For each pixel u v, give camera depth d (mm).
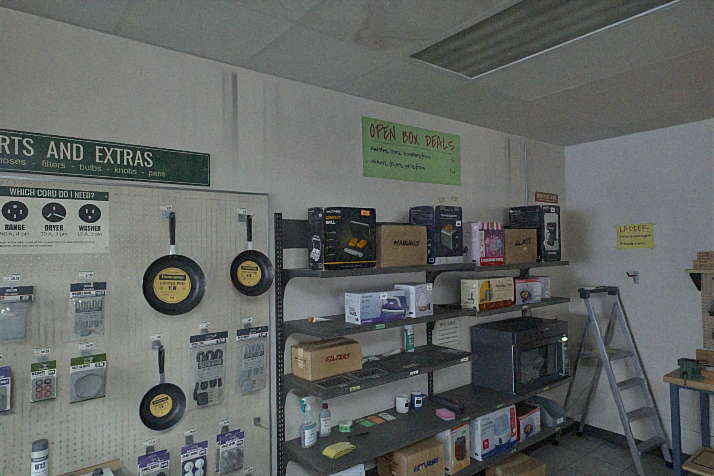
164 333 2163
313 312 2711
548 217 3612
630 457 3970
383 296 2516
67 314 1927
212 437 2290
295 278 2642
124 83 2113
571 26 2104
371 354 2979
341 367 2545
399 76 2644
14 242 1824
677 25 2106
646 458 3950
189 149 2287
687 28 2138
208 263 2302
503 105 3233
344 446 2401
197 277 2179
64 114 1964
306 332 2338
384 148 3098
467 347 3587
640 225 4083
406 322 2576
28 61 1894
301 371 2480
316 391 2254
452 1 1860
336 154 2852
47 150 1912
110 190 2040
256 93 2524
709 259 3504
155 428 2007
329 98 2831
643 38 2229
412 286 2647
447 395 3279
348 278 2881
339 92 2881
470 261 3092
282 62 2422
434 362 2761
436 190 3418
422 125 3345
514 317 3997
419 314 2655
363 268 2430
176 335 2196
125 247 2070
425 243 2751
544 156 4386
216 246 2331
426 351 3045
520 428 3273
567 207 4604
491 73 2626
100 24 2000
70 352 1930
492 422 3079
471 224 3086
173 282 2114
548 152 4434
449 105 3205
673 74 2712
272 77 2589
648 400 3912
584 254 4470
